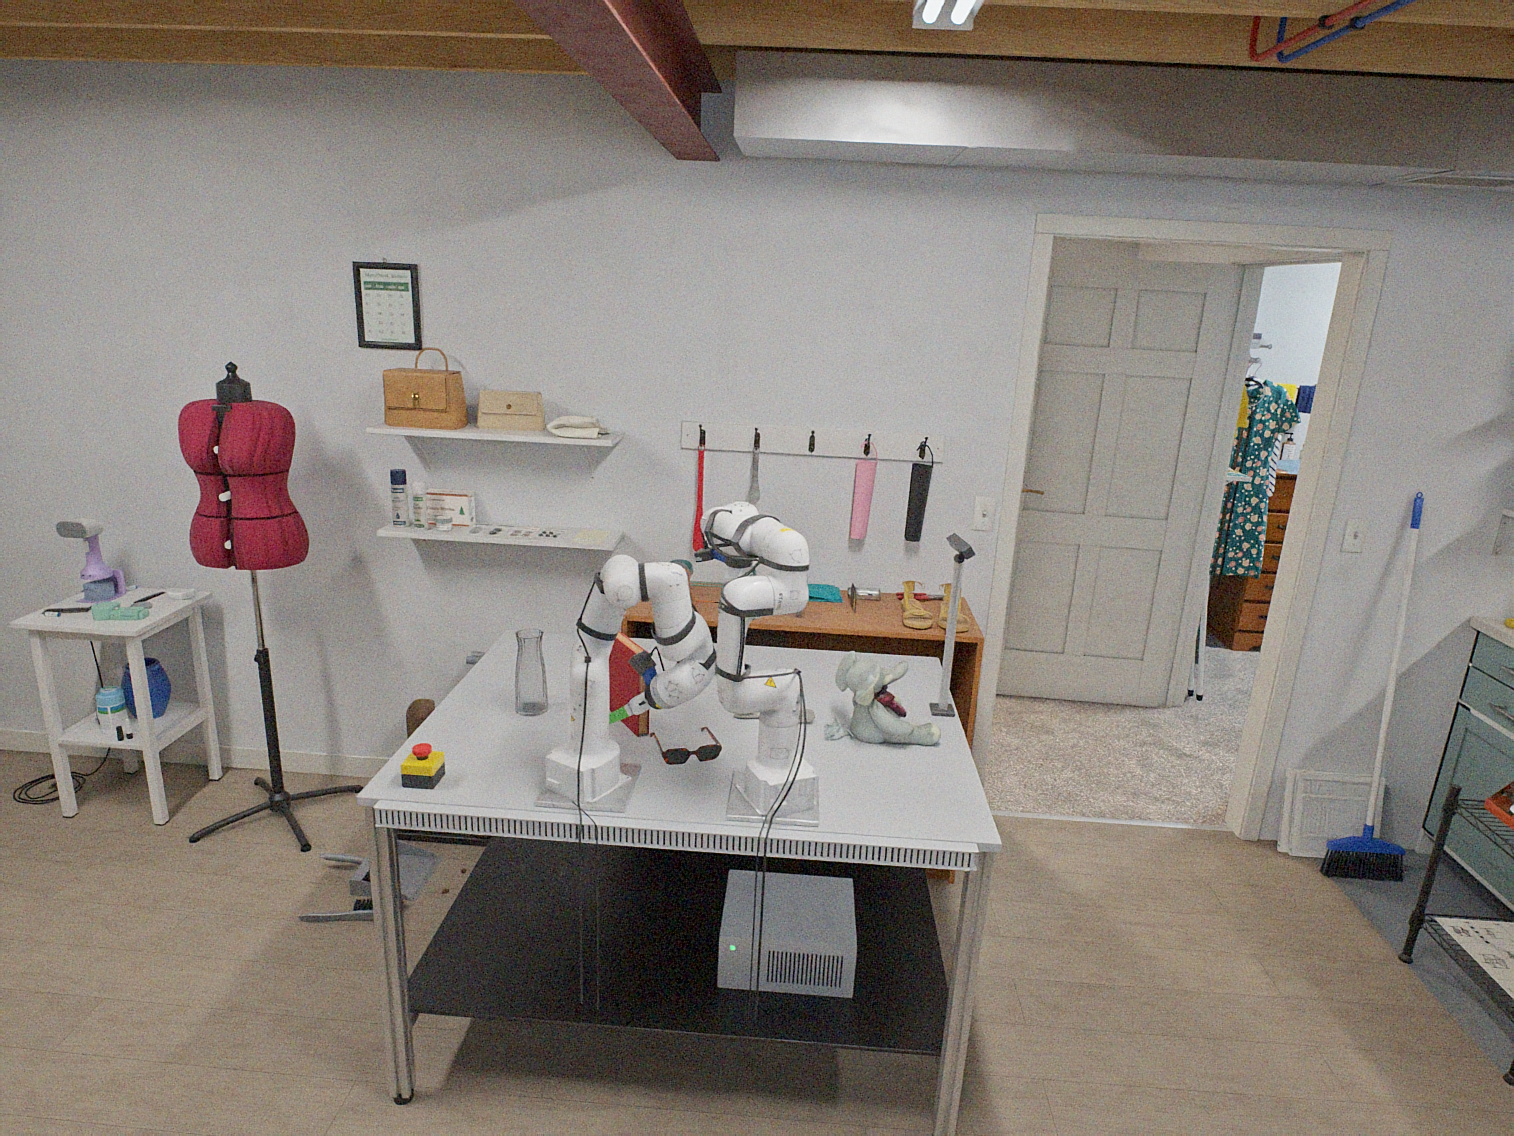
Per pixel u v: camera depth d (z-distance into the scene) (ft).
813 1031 6.930
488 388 10.193
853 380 9.939
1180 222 9.269
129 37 8.853
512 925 7.916
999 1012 8.258
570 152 9.466
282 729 11.537
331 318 10.079
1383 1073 7.749
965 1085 7.468
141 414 10.507
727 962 7.250
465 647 11.077
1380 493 9.942
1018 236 9.439
